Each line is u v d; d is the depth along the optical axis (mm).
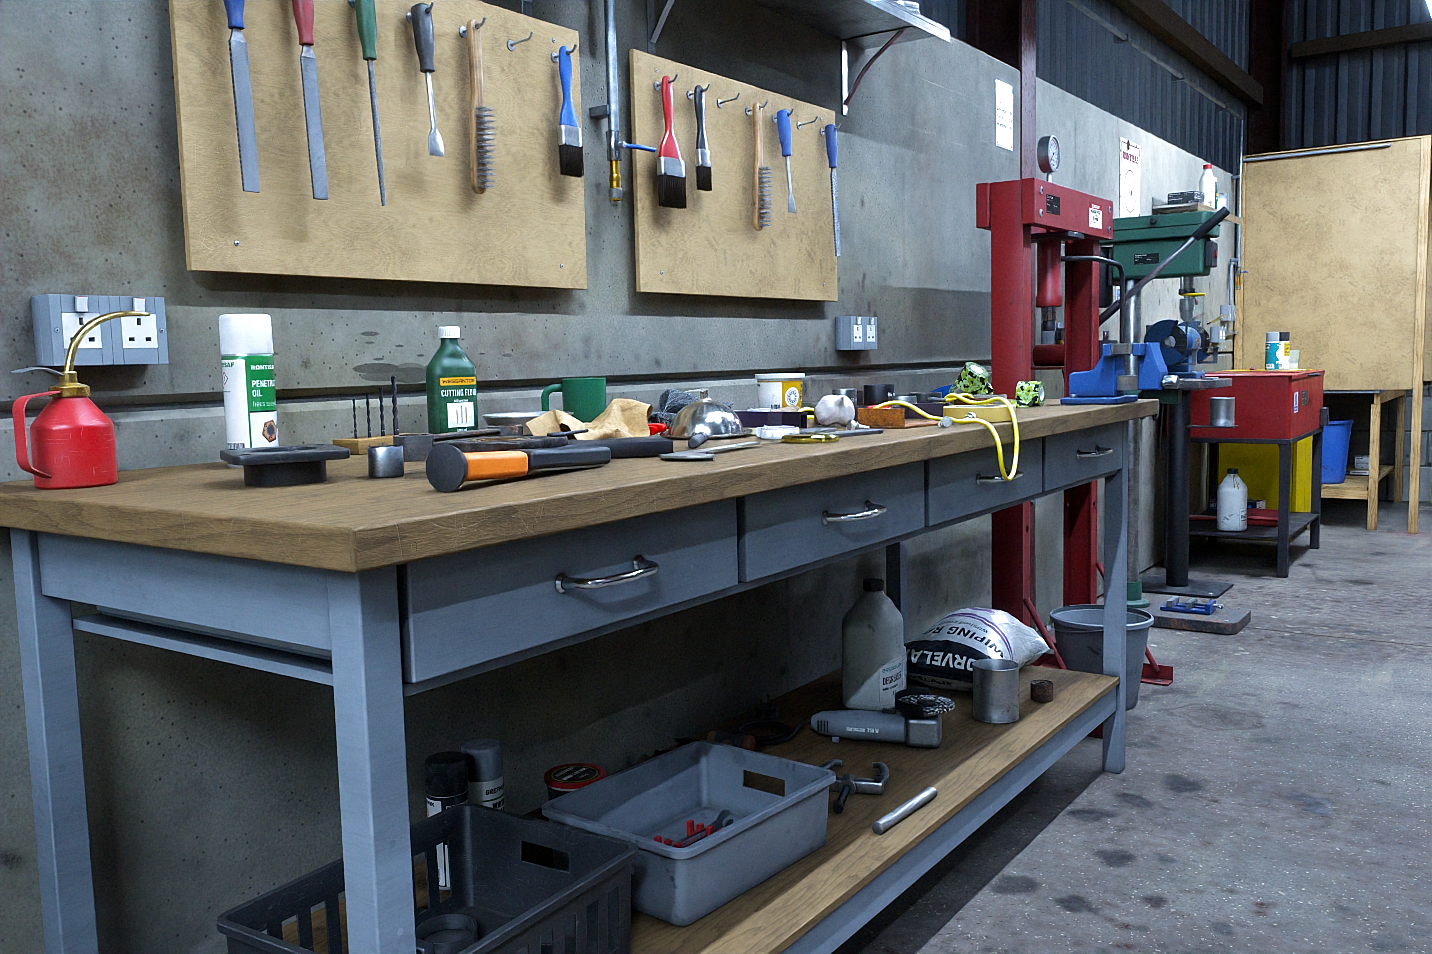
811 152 2872
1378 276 6409
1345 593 4949
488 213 2014
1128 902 2247
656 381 2487
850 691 2671
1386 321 6407
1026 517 3284
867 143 3176
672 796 2057
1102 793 2799
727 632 2717
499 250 2039
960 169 3672
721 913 1718
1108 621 2901
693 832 1948
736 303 2697
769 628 2864
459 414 1887
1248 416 5329
